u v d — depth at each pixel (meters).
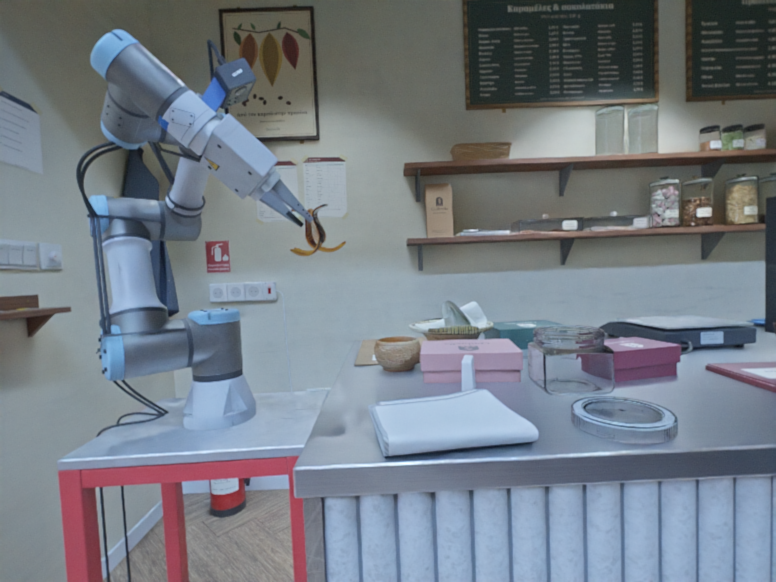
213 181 1.969
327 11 1.937
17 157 1.196
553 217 2.003
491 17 1.938
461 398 0.506
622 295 2.027
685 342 0.773
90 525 0.622
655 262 2.022
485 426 0.399
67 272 1.368
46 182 1.297
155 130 0.585
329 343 2.018
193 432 0.692
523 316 2.025
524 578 0.389
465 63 1.939
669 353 0.615
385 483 0.371
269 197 0.625
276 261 1.993
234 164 0.549
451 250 2.003
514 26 1.942
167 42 1.933
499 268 2.011
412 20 1.945
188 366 0.702
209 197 1.973
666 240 2.017
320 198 1.980
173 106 0.513
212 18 1.930
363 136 1.969
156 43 1.932
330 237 1.991
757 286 2.035
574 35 1.948
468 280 2.012
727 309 2.039
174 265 1.987
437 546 0.395
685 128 1.990
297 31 1.928
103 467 0.606
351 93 1.958
